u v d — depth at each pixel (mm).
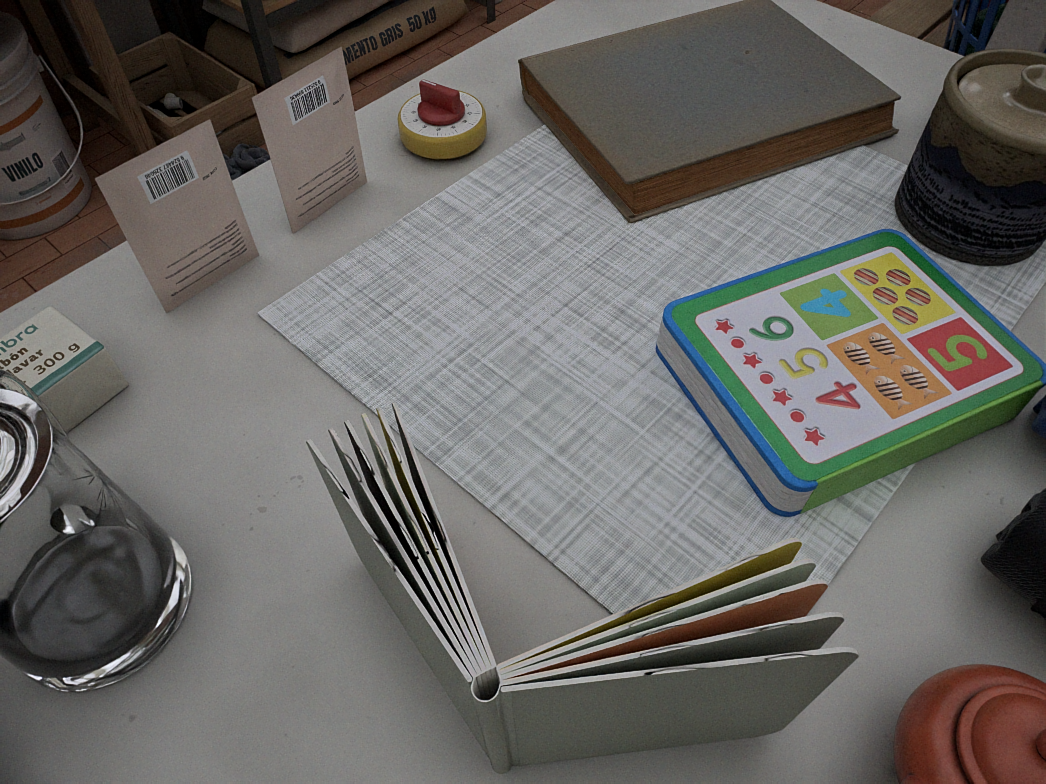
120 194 444
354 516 301
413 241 553
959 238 525
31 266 1630
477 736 341
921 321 459
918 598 395
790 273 484
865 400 425
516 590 399
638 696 273
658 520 420
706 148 569
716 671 258
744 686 278
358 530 319
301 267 541
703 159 563
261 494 433
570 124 607
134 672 374
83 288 530
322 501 430
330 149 545
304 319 509
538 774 346
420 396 471
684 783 344
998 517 422
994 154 476
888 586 399
